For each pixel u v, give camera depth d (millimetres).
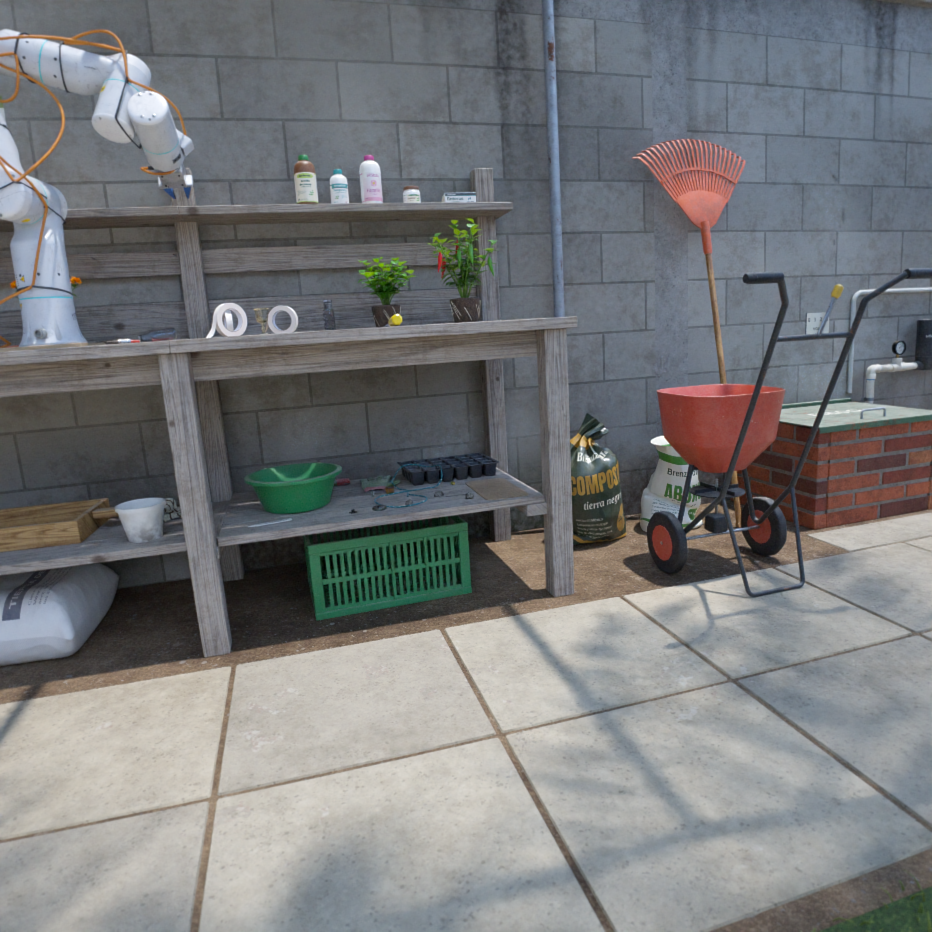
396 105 2290
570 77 2441
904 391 3160
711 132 2639
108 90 1573
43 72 1553
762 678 1480
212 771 1268
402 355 1830
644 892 934
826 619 1744
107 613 2097
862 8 2733
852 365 3016
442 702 1470
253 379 2321
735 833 1032
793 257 2850
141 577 2332
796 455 2538
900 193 2952
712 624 1763
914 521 2497
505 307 2530
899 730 1255
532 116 2428
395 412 2483
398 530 2352
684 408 2022
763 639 1660
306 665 1676
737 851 996
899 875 929
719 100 2624
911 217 2993
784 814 1064
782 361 2929
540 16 2371
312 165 2122
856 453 2483
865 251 2953
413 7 2247
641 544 2458
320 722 1418
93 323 2131
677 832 1044
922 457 2581
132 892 982
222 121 2148
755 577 2062
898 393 3153
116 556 1683
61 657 1785
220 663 1721
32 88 1982
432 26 2275
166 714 1480
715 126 2639
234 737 1378
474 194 2263
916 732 1245
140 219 1995
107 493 2252
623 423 2759
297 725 1411
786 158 2756
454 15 2289
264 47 2142
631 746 1272
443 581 2194
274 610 2050
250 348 1717
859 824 1028
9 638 1709
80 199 2074
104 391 2194
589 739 1303
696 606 1881
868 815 1046
